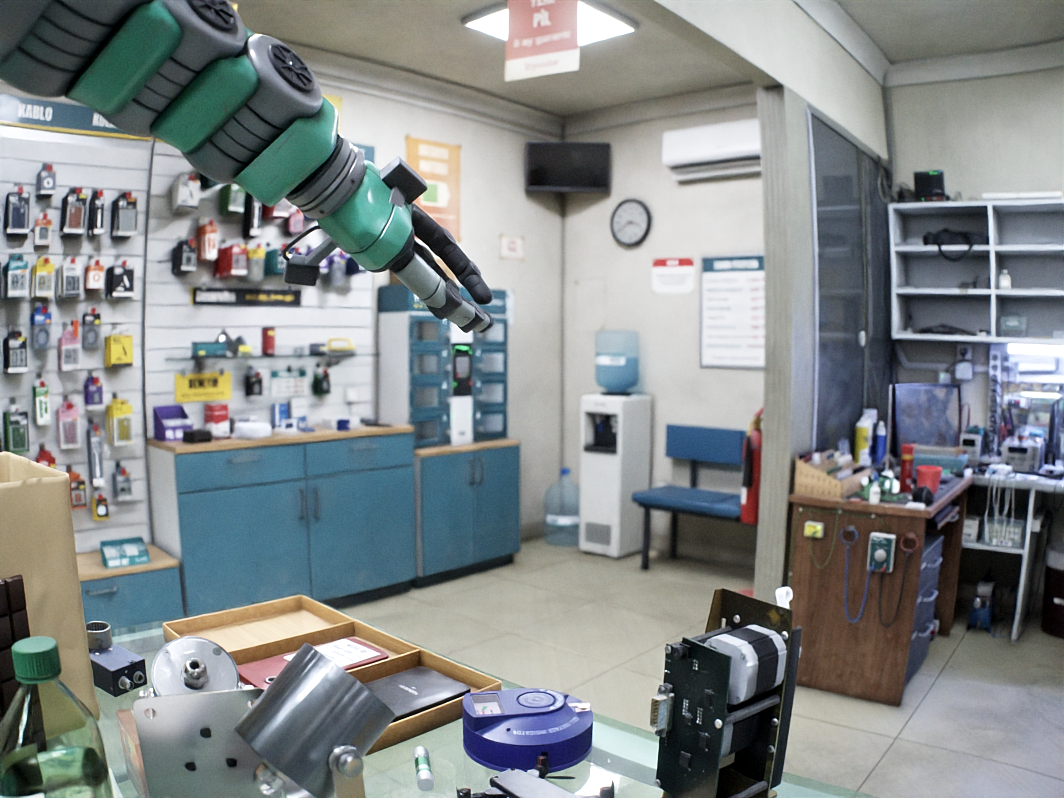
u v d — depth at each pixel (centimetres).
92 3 32.4
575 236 523.1
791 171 273.7
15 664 36.9
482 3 321.0
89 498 302.9
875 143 355.6
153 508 324.2
